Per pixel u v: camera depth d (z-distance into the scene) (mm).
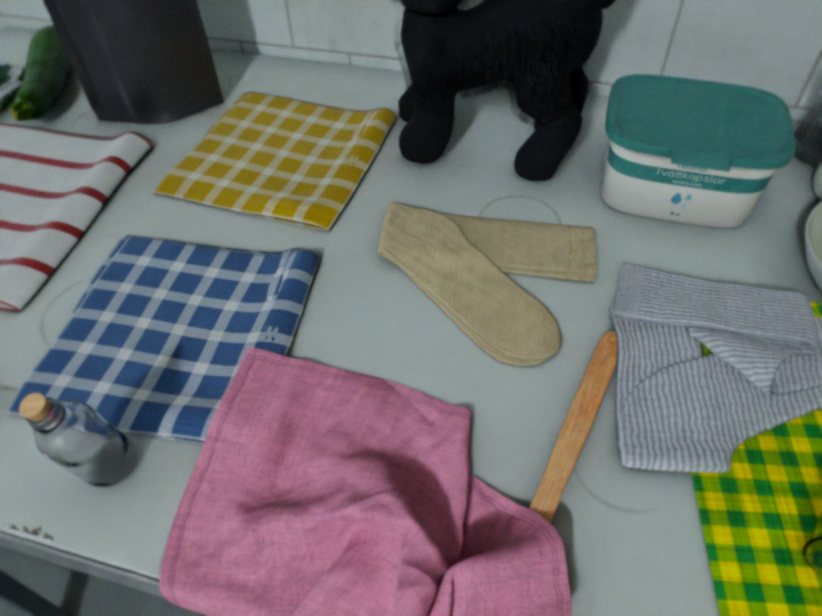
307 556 409
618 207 619
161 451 465
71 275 583
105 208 644
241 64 824
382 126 704
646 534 417
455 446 448
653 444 447
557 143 612
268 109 745
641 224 610
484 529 421
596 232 605
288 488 442
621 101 598
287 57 834
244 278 570
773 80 697
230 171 672
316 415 480
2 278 559
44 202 642
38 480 452
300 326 538
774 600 386
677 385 478
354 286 566
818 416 468
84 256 599
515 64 579
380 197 645
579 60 575
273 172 668
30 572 1294
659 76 622
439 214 612
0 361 521
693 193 579
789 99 708
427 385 497
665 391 475
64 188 654
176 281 570
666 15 677
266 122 729
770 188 641
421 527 377
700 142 554
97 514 434
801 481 436
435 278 564
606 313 540
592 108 740
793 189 639
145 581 405
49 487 448
